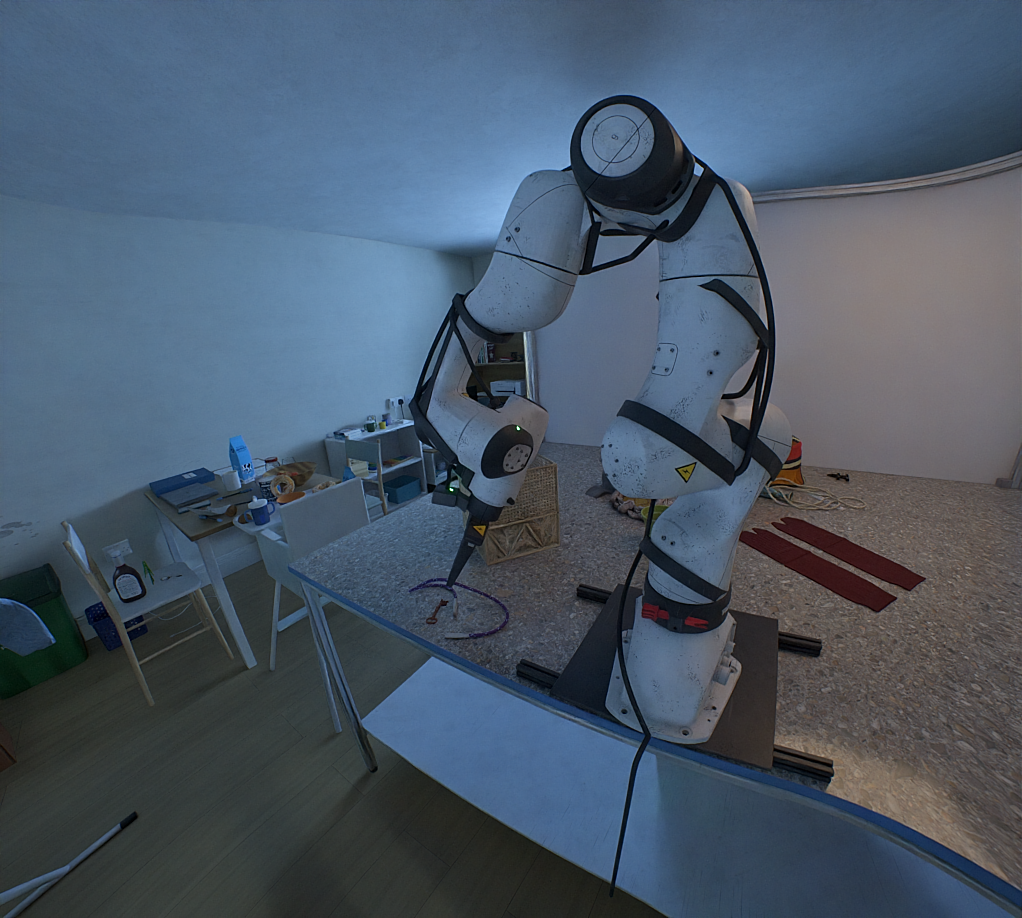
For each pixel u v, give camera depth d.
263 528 1.389
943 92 1.175
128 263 1.782
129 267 1.790
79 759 1.130
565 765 0.979
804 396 1.283
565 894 0.799
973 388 0.969
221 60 0.908
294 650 1.765
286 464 2.025
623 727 0.475
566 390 1.805
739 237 0.340
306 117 1.280
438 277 3.860
